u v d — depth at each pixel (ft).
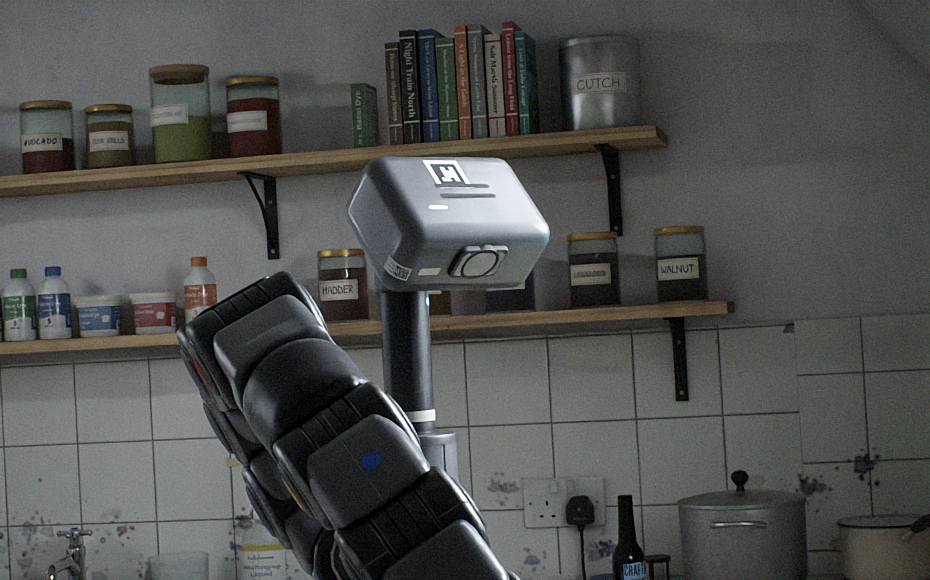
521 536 10.428
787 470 10.099
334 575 3.098
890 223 10.022
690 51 10.280
